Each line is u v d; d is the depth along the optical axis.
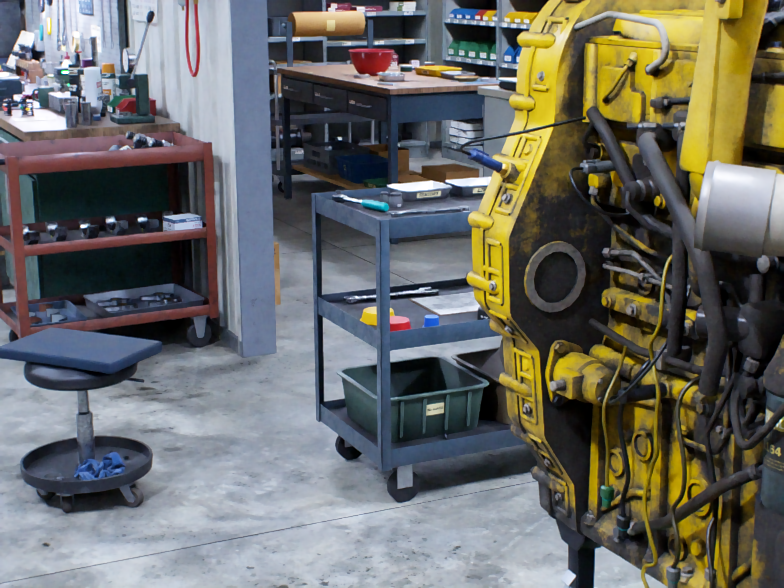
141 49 5.926
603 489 2.273
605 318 2.365
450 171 8.077
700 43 1.825
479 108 7.860
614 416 2.343
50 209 5.847
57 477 4.024
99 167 5.327
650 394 2.153
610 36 2.163
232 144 5.433
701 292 1.843
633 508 2.324
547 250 2.272
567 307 2.322
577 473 2.409
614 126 2.184
